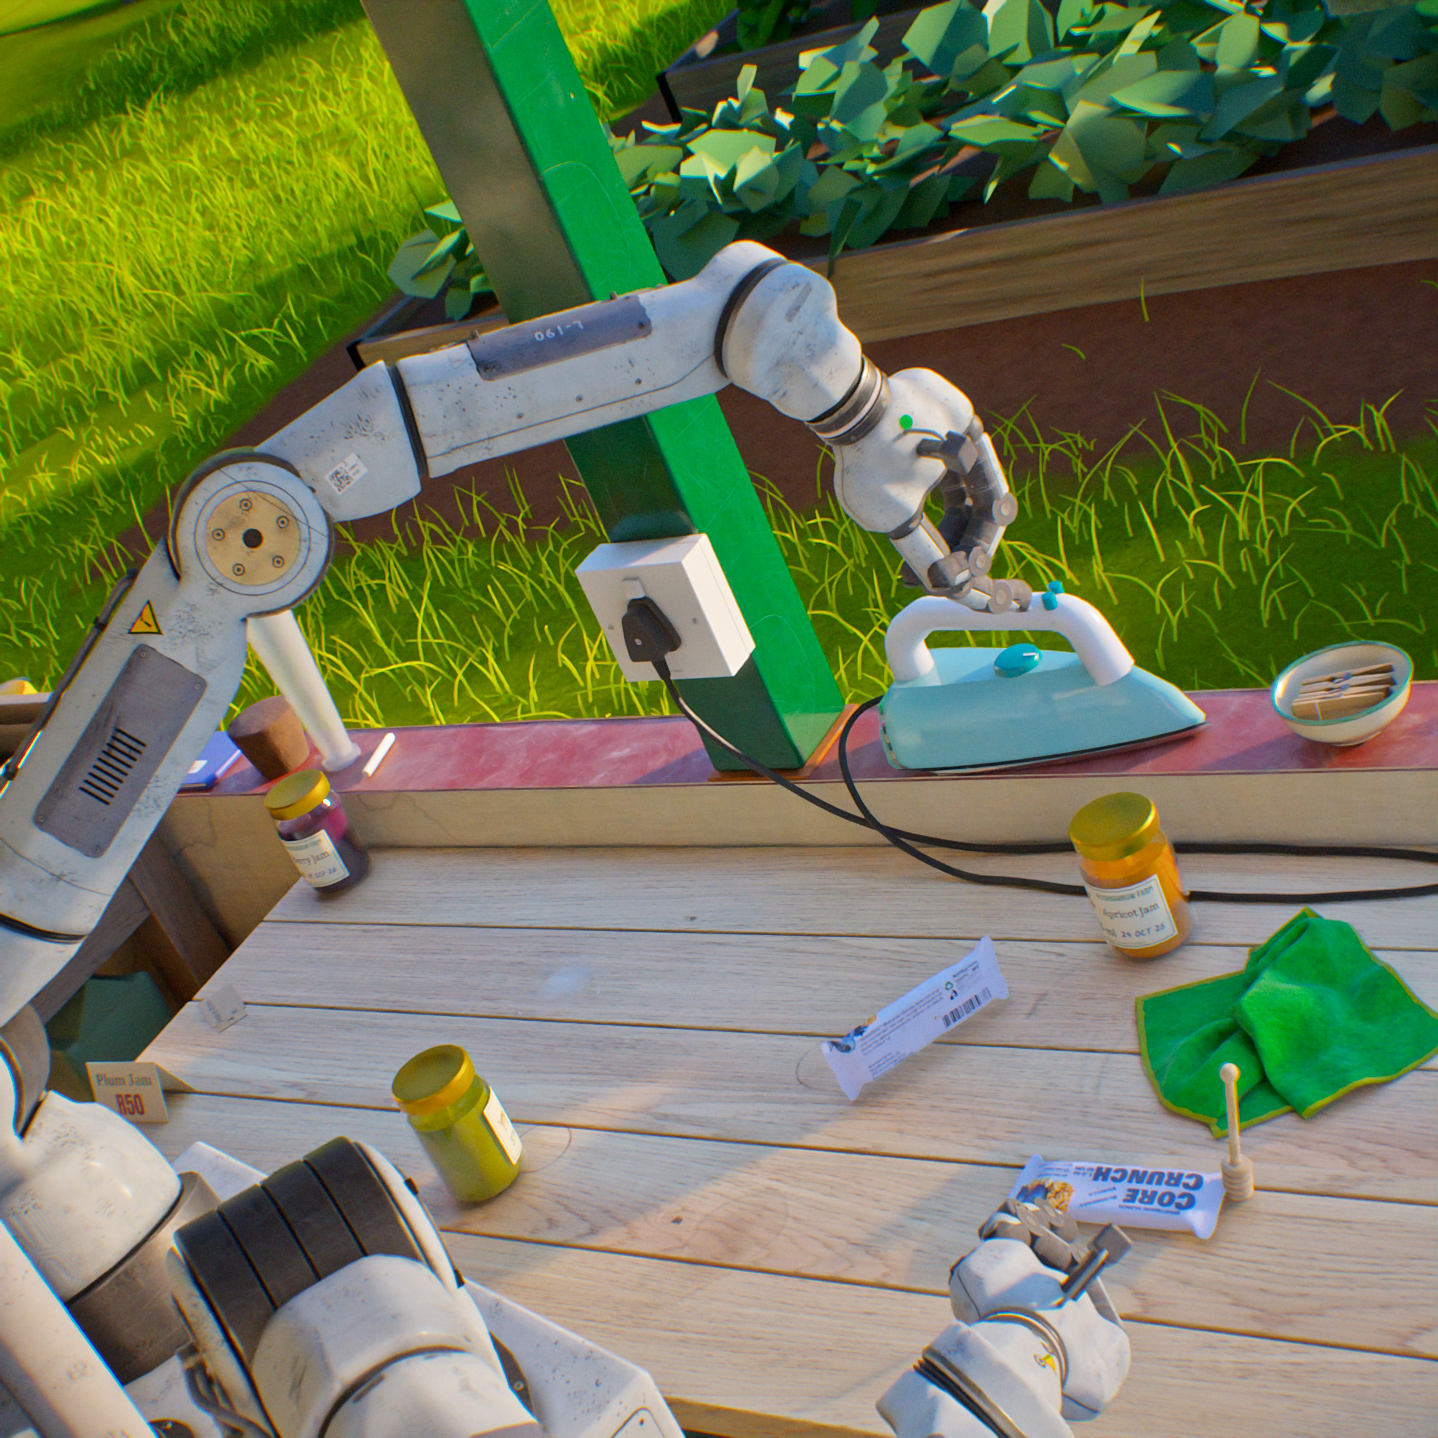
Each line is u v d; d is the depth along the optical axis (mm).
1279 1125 1634
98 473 6721
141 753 1460
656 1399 1309
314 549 1458
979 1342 1200
